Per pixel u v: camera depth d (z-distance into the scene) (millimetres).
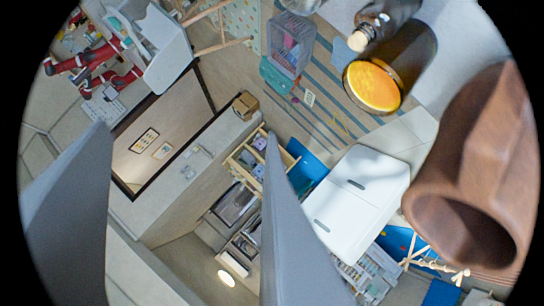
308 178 4252
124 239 2716
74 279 77
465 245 193
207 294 4300
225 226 7199
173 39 1353
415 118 1315
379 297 3349
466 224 203
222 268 6222
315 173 3674
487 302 1994
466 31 192
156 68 1388
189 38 2988
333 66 1484
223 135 3182
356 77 244
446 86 258
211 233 7009
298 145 3210
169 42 1340
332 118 2010
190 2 1998
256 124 3539
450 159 151
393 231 3106
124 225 2870
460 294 2736
